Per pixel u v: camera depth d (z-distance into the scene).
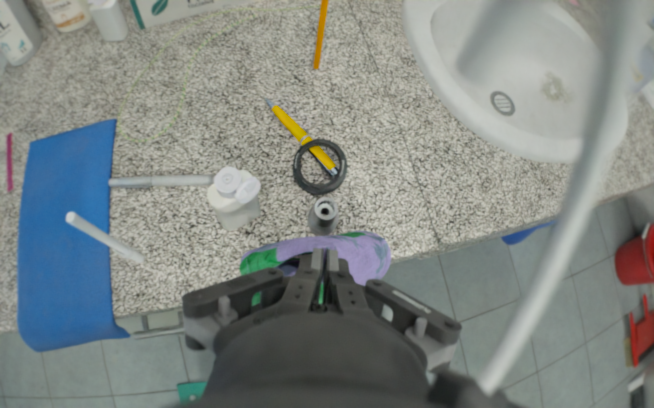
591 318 1.245
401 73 0.460
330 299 0.194
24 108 0.395
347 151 0.417
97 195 0.367
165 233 0.370
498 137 0.431
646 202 1.310
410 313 0.164
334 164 0.399
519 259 1.285
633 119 0.516
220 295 0.157
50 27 0.444
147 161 0.390
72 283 0.335
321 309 0.158
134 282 0.351
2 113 0.389
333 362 0.082
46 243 0.343
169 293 0.352
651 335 1.244
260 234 0.380
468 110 0.434
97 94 0.410
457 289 1.228
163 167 0.390
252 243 0.377
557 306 1.245
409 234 0.396
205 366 1.074
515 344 0.053
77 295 0.332
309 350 0.086
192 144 0.402
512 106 0.634
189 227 0.374
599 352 1.203
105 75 0.420
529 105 0.643
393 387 0.079
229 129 0.411
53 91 0.407
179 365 1.064
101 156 0.381
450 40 0.617
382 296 0.178
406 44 0.478
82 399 0.974
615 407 1.131
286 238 0.382
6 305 0.318
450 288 1.227
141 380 1.031
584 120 0.594
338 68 0.451
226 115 0.416
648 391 1.073
